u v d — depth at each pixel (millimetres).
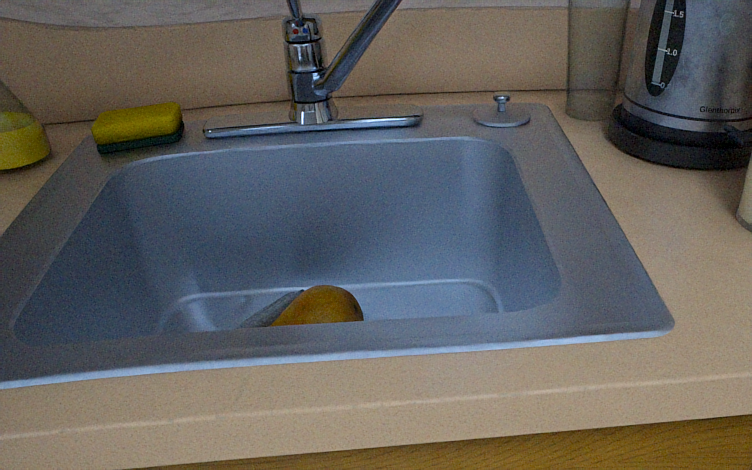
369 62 820
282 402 421
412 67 832
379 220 787
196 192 735
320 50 698
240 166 725
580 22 822
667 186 666
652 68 662
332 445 440
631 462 530
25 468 414
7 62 753
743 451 541
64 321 561
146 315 737
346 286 831
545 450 506
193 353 450
